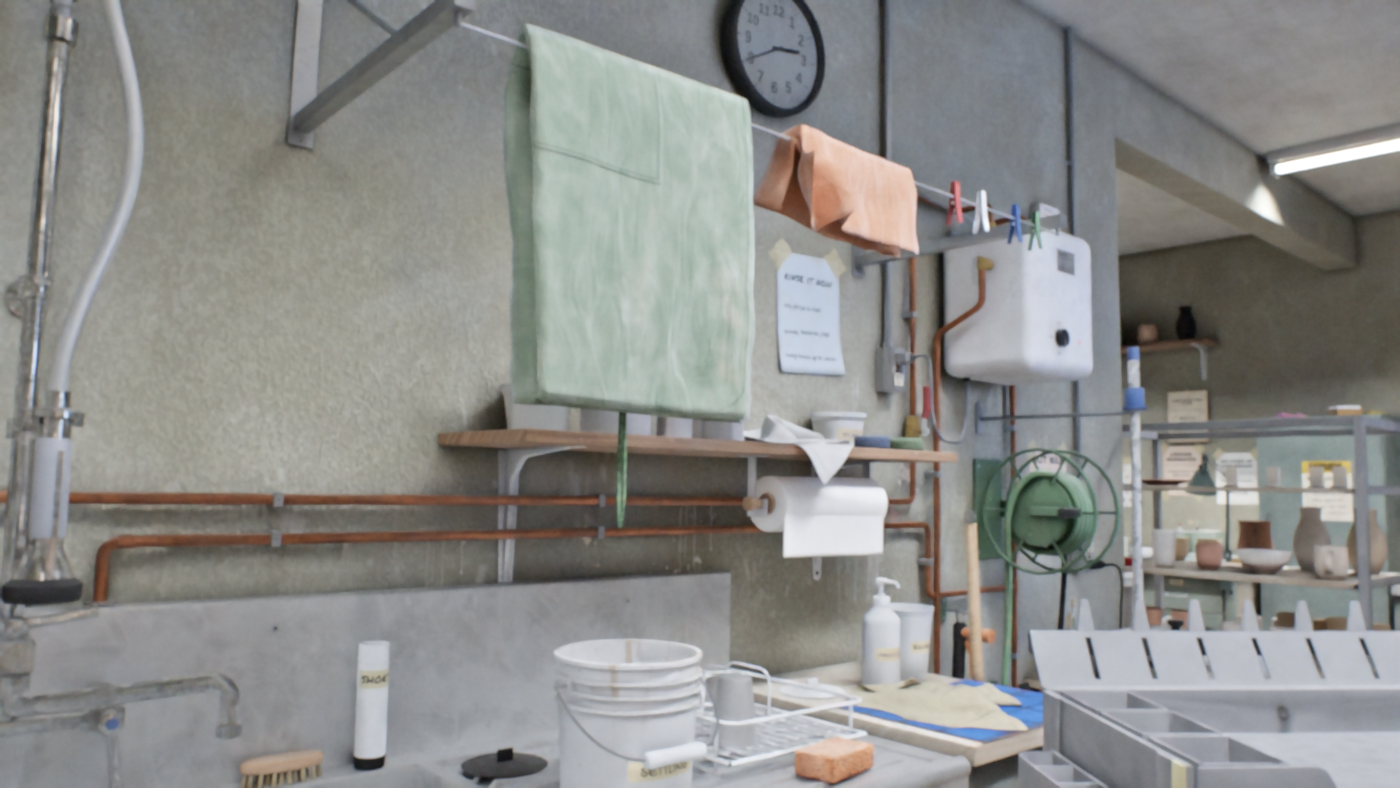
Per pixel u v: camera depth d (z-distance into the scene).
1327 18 2.846
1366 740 1.227
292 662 1.331
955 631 2.324
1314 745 1.203
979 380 2.458
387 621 1.423
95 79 1.250
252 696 1.294
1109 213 3.093
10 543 1.081
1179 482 3.062
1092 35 3.006
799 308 2.109
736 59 1.971
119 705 1.127
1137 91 3.286
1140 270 5.743
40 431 0.907
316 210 1.433
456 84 1.597
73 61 1.235
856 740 1.567
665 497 1.800
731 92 2.012
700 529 1.847
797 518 1.729
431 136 1.562
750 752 1.501
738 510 1.957
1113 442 3.021
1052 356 2.268
